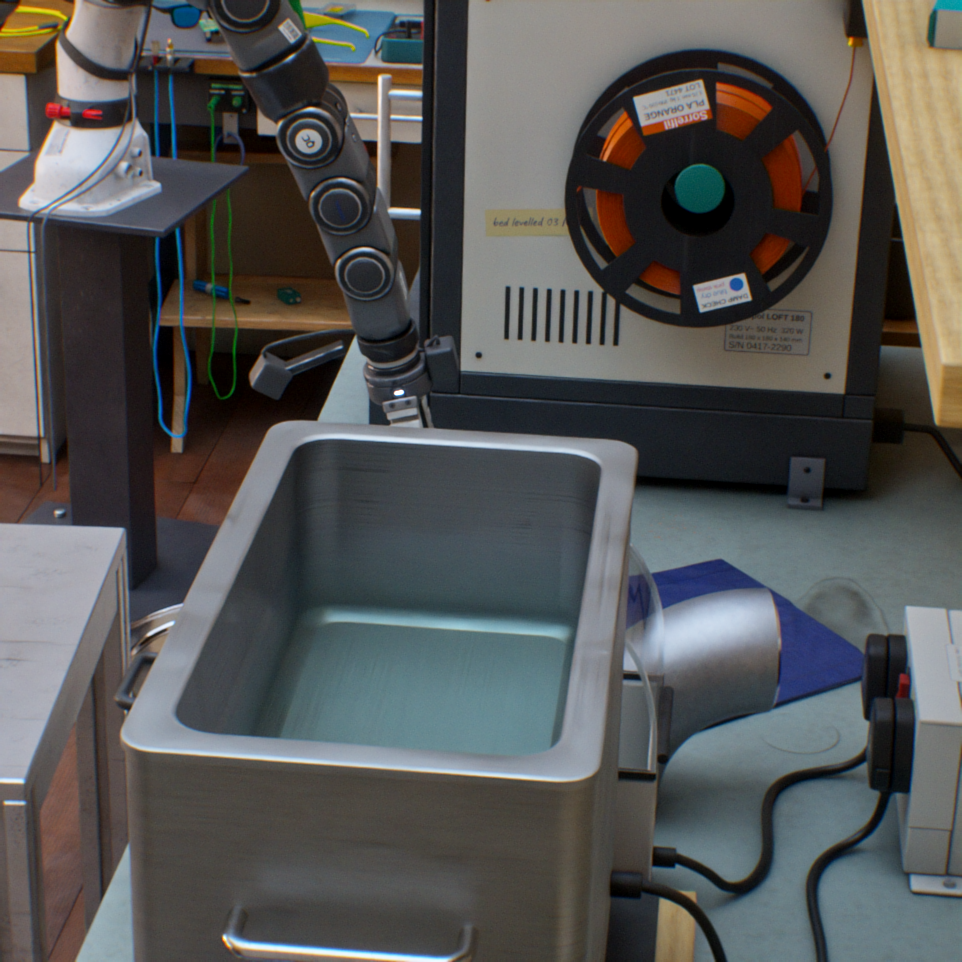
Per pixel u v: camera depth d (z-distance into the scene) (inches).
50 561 74.37
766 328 76.49
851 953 55.44
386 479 47.70
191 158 170.98
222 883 36.99
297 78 66.04
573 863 36.32
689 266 72.80
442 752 36.23
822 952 55.01
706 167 71.03
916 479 80.53
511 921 36.73
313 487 47.72
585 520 47.40
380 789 36.05
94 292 143.08
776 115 70.74
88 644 71.26
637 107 71.06
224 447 172.82
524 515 47.70
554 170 75.20
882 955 55.40
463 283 76.96
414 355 71.29
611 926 50.80
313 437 47.35
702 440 78.18
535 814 35.95
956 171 33.25
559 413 78.32
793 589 72.68
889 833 60.20
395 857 36.49
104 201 138.19
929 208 31.64
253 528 43.37
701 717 59.21
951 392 26.59
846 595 72.40
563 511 47.57
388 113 75.34
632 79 73.25
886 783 57.64
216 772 36.23
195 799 36.45
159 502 163.89
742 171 71.49
